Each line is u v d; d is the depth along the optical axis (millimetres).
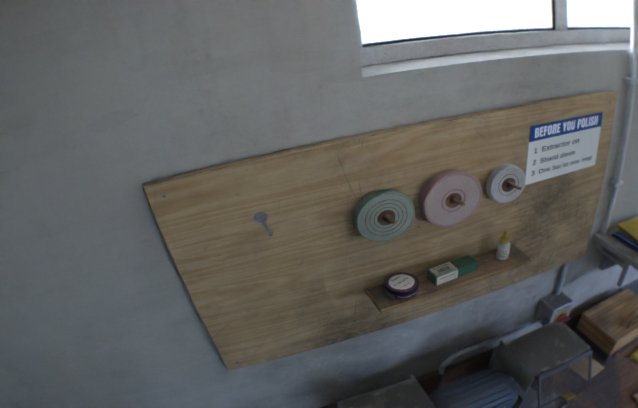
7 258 760
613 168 1121
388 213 897
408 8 836
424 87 825
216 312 945
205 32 665
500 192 958
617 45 957
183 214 801
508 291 1254
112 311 895
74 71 633
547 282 1301
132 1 604
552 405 1200
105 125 696
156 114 713
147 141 733
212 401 1148
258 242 878
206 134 757
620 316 1322
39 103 641
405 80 806
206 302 922
